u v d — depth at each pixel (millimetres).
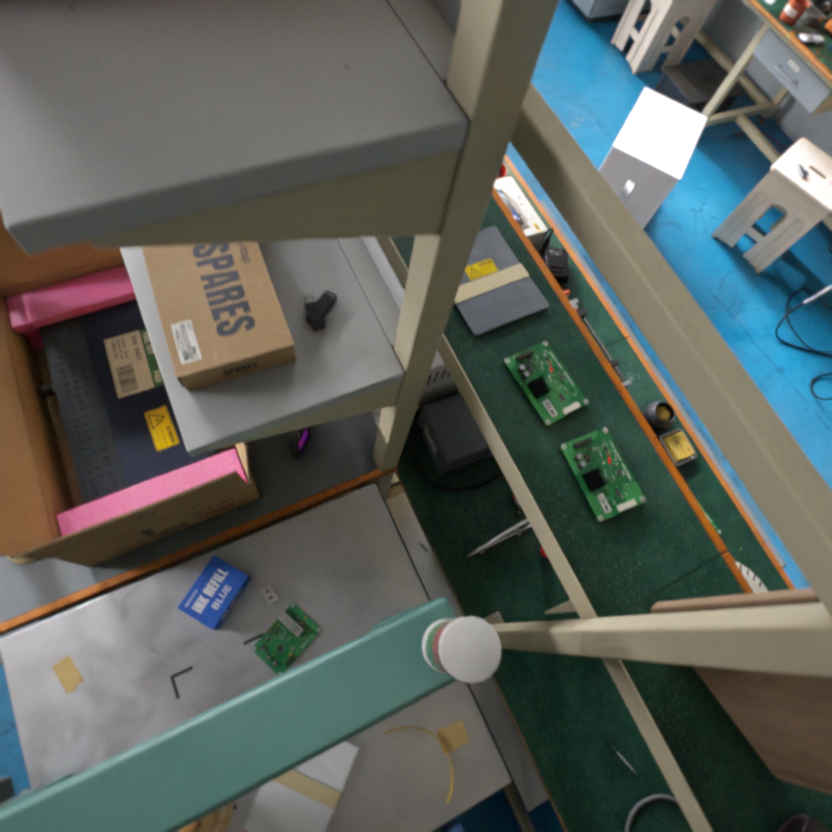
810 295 2570
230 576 895
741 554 1160
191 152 284
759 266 2548
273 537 972
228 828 798
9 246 911
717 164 2851
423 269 480
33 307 980
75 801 496
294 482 1017
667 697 608
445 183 373
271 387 613
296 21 338
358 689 567
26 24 306
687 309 315
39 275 976
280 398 609
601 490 686
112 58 304
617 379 766
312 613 932
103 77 297
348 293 676
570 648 624
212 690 866
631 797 950
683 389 324
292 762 533
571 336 784
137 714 838
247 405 601
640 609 643
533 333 776
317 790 823
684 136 2203
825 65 2135
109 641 871
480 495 1131
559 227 2499
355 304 671
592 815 931
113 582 906
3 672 1532
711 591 664
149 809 502
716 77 2911
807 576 288
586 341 784
